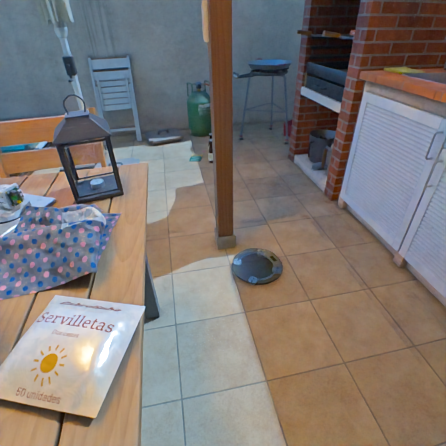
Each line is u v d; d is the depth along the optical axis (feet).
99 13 9.312
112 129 10.670
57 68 9.936
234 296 4.755
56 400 1.172
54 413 1.187
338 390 3.499
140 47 10.091
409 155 4.555
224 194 5.071
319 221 6.431
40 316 1.451
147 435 3.154
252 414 3.309
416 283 4.874
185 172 8.640
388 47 5.295
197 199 7.332
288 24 10.589
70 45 9.641
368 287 4.834
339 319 4.337
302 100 8.033
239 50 10.772
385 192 5.219
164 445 3.074
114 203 2.581
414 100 4.365
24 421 1.161
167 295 4.801
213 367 3.781
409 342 3.990
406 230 4.816
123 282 1.795
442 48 5.496
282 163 9.016
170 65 10.604
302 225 6.323
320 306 4.544
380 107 5.018
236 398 3.458
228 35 3.710
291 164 8.943
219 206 5.192
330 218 6.517
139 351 1.416
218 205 5.176
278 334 4.159
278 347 3.993
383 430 3.132
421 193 4.405
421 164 4.370
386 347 3.941
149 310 4.303
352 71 5.614
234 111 12.042
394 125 4.767
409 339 4.024
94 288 1.758
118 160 9.025
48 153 3.861
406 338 4.041
